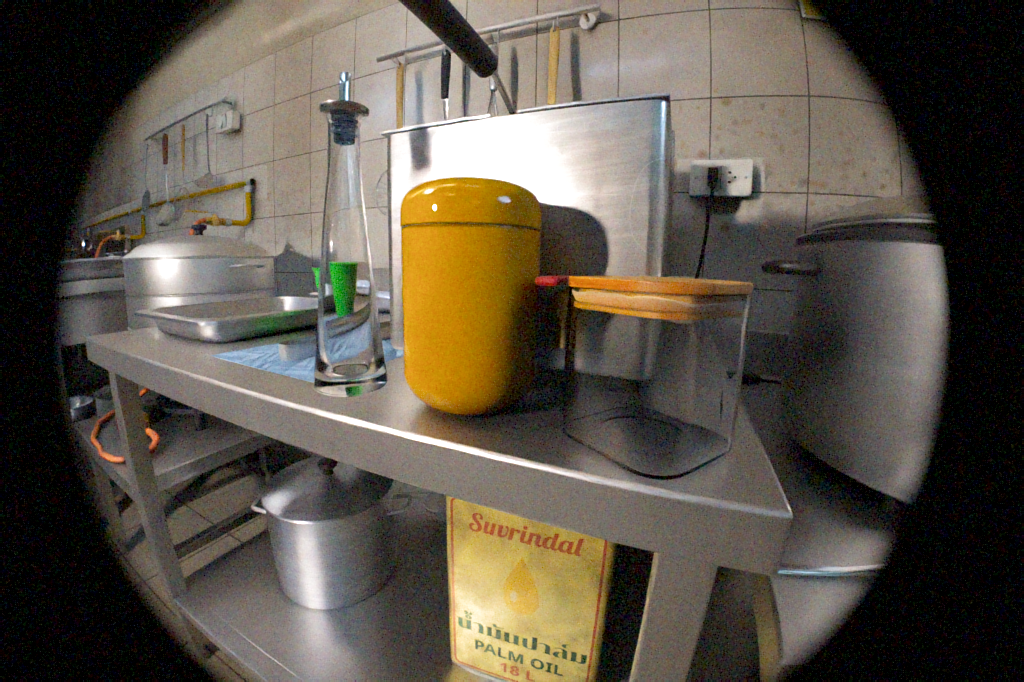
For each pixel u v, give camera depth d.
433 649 0.612
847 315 0.342
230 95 1.399
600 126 0.307
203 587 0.683
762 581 0.261
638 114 0.293
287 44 1.238
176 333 0.559
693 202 0.820
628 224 0.309
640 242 0.307
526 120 0.330
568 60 0.879
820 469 0.401
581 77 0.874
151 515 0.612
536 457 0.236
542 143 0.328
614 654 0.603
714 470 0.219
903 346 0.284
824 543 0.281
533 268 0.281
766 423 0.539
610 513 0.213
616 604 0.713
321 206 1.260
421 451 0.262
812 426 0.385
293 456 1.513
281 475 0.760
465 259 0.253
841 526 0.299
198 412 0.910
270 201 1.364
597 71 0.857
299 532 0.644
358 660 0.579
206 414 1.021
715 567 0.218
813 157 0.709
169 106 1.617
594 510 0.217
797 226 0.742
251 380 0.370
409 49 0.970
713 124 0.778
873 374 0.312
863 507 0.321
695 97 0.784
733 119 0.761
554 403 0.329
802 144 0.714
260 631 0.608
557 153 0.324
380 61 1.019
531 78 0.922
